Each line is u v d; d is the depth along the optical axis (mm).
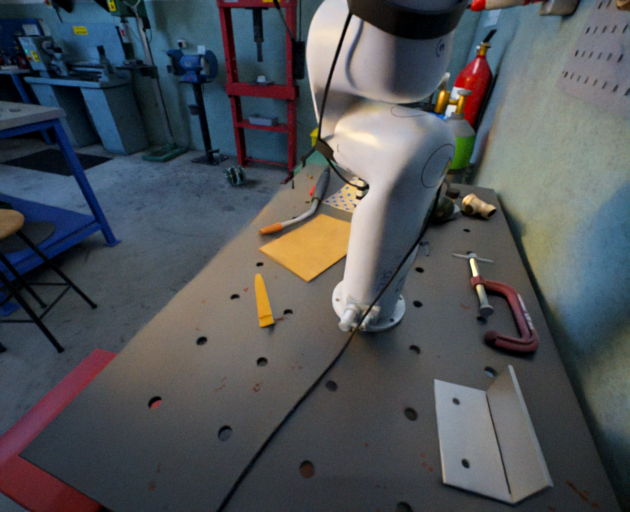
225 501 288
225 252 623
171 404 366
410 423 352
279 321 475
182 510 285
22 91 3498
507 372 338
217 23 2836
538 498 296
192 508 286
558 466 318
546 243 573
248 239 663
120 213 2454
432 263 601
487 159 1119
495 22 1568
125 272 1852
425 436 341
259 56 2583
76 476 306
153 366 408
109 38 3215
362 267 411
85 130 3840
